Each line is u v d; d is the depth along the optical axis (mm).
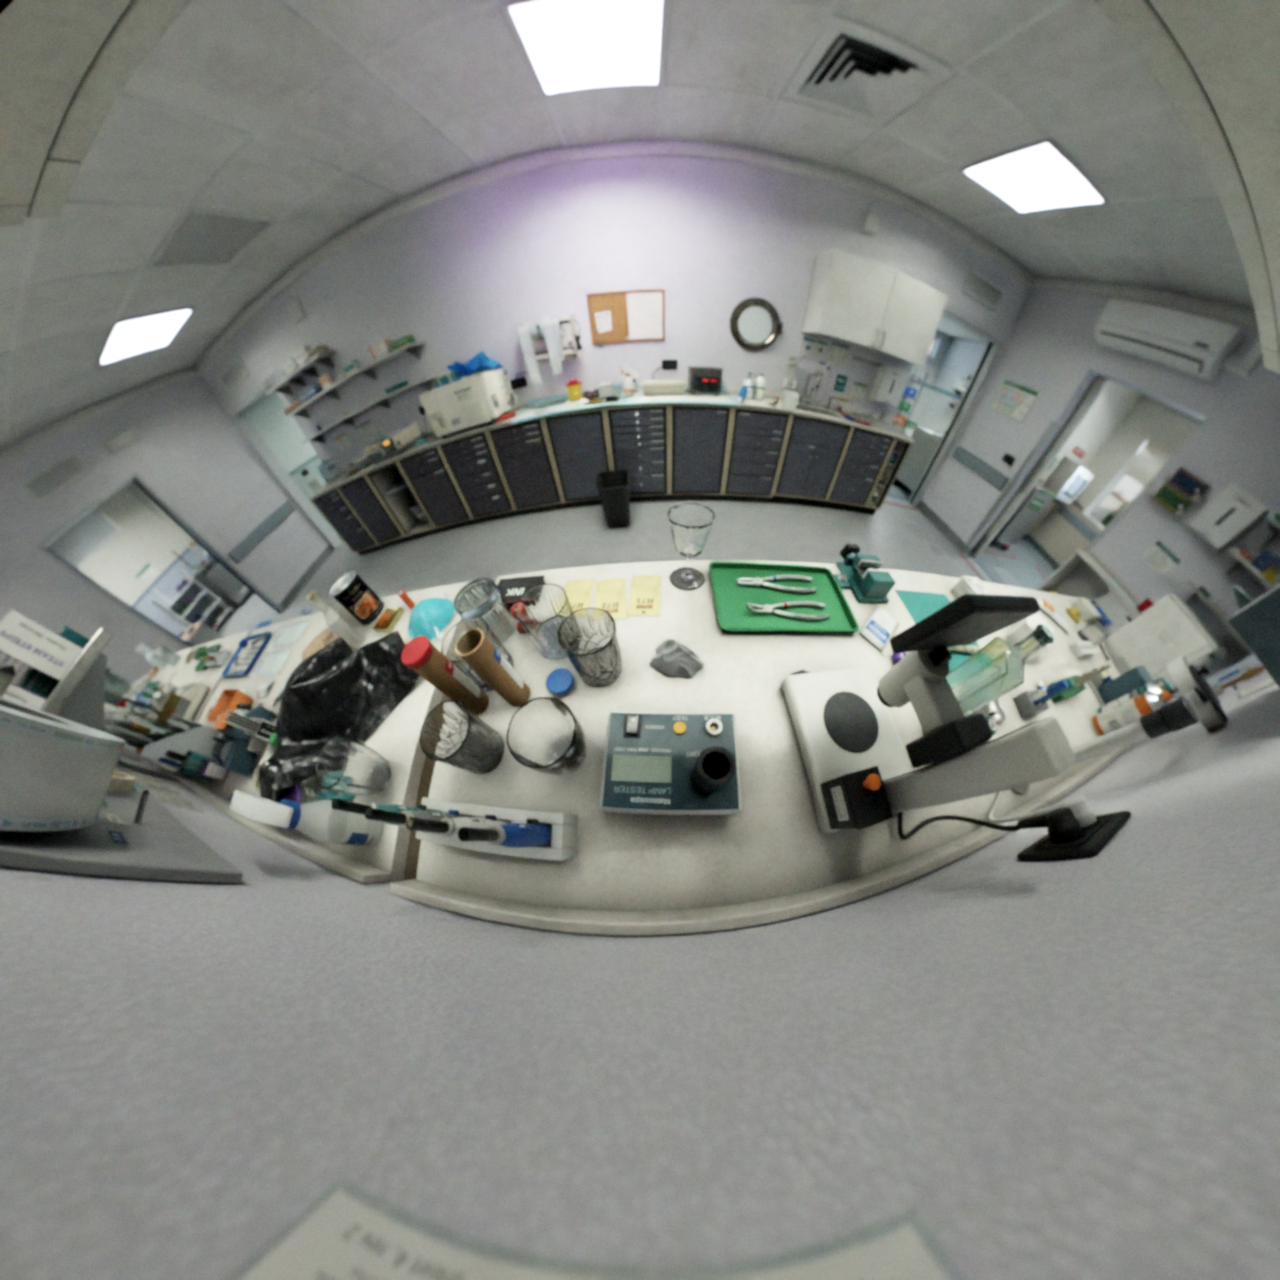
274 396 1225
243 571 1449
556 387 1830
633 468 2135
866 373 1623
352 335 964
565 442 1885
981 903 123
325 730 350
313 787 318
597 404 1691
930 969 86
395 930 147
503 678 355
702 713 367
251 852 153
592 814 337
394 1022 58
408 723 398
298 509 1999
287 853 207
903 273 856
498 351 1478
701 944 202
